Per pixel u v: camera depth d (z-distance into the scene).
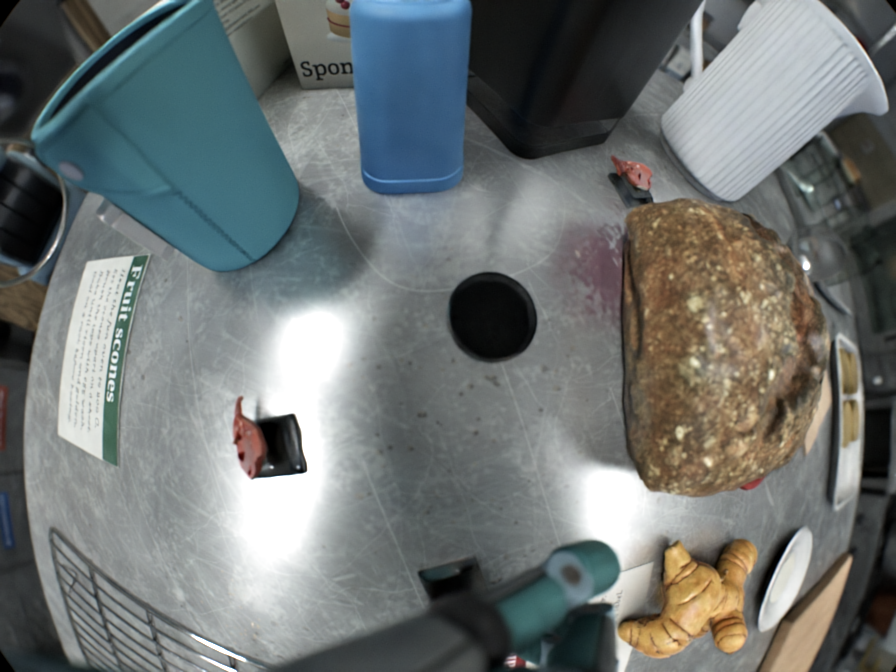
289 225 0.139
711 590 0.087
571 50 0.087
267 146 0.097
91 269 0.119
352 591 0.109
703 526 0.131
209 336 0.126
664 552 0.123
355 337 0.135
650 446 0.106
